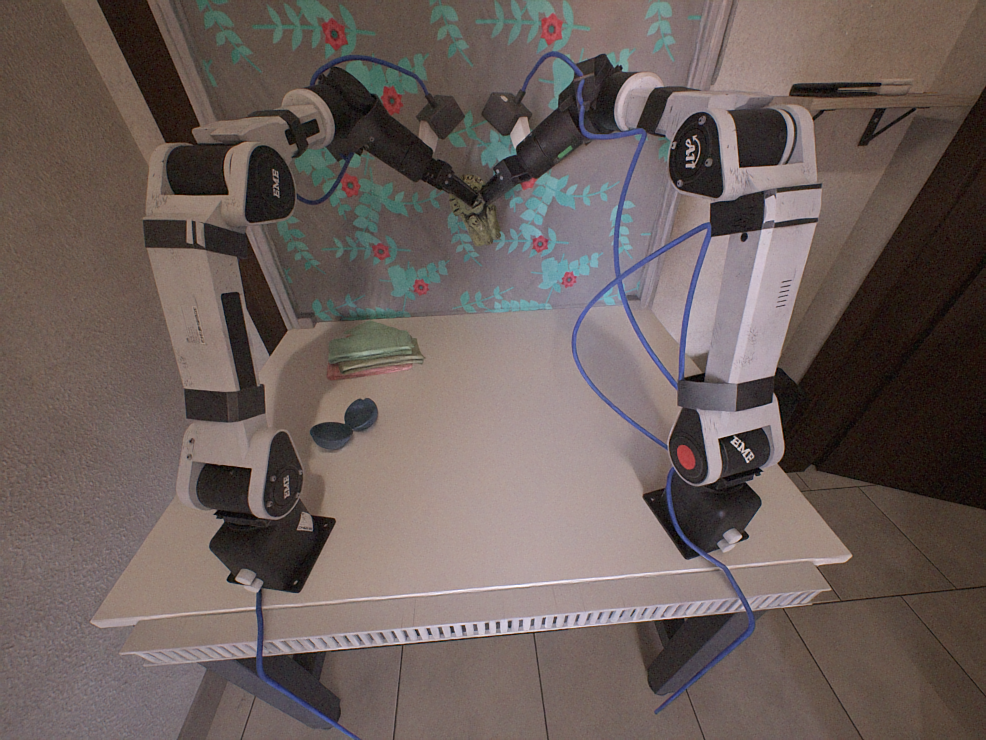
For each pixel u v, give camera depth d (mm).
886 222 913
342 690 899
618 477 522
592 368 717
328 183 701
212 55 578
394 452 565
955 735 812
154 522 754
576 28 590
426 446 573
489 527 468
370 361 697
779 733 822
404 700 882
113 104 720
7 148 547
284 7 552
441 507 491
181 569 434
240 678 574
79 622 603
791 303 319
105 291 683
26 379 554
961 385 1032
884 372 1105
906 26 740
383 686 903
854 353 1018
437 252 797
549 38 595
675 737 822
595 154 703
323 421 621
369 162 684
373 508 492
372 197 721
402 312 879
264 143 315
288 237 755
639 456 549
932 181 804
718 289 1082
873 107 712
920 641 948
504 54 604
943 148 793
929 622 980
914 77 794
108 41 670
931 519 1205
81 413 628
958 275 887
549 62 614
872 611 1004
